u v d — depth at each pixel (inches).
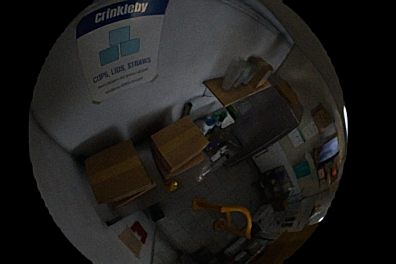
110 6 4.77
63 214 5.83
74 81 9.98
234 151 75.00
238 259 41.43
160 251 59.93
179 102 33.26
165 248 62.51
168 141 26.50
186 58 20.73
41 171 4.91
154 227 60.15
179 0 8.73
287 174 77.16
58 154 12.76
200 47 19.70
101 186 17.25
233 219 83.59
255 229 72.49
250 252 45.43
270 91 45.98
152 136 26.22
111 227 18.80
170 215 78.21
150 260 19.60
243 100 62.82
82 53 7.89
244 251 49.19
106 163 19.51
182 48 18.01
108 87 15.74
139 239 27.85
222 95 29.57
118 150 21.27
